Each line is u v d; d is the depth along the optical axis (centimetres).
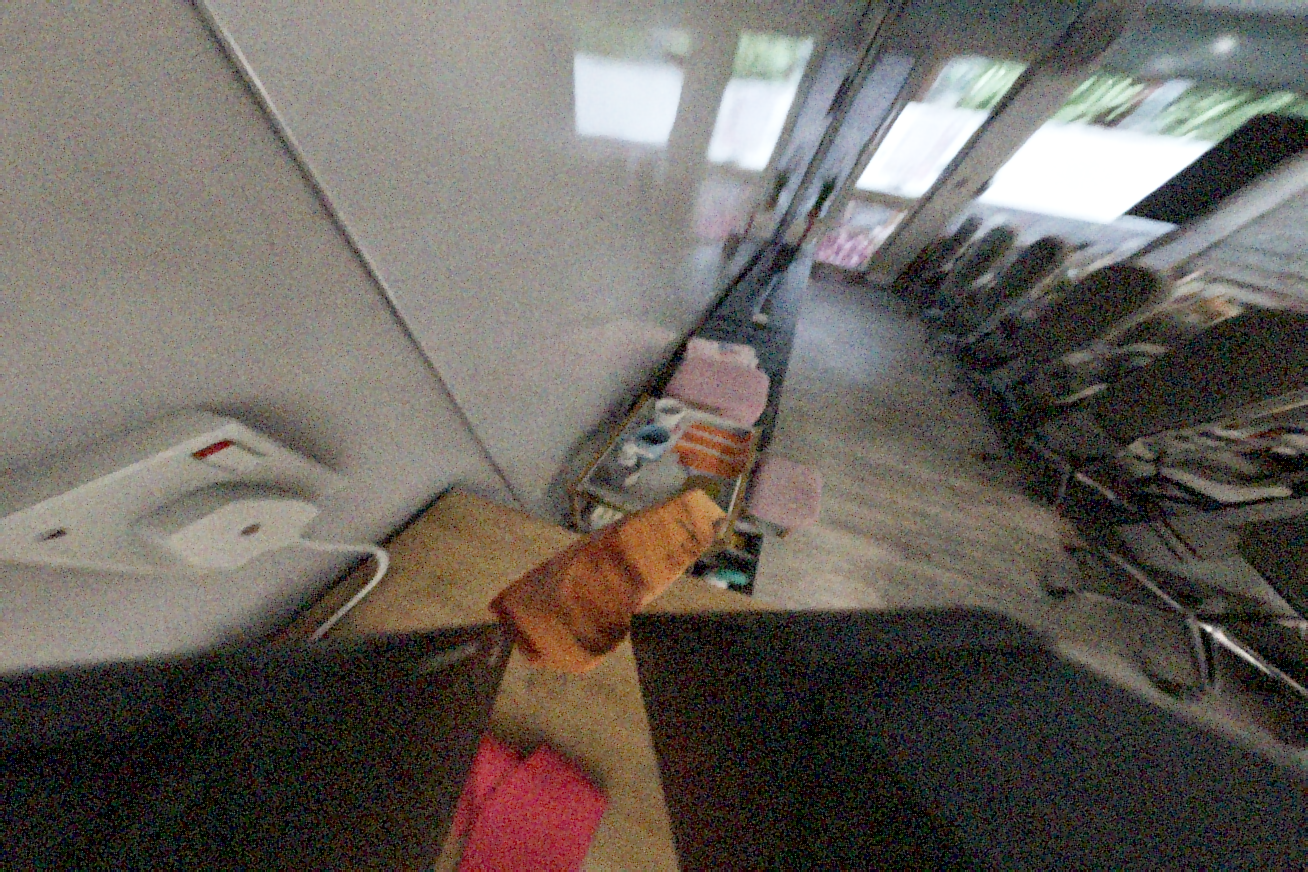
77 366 11.9
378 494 28.0
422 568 29.3
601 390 68.0
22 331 10.7
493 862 17.9
